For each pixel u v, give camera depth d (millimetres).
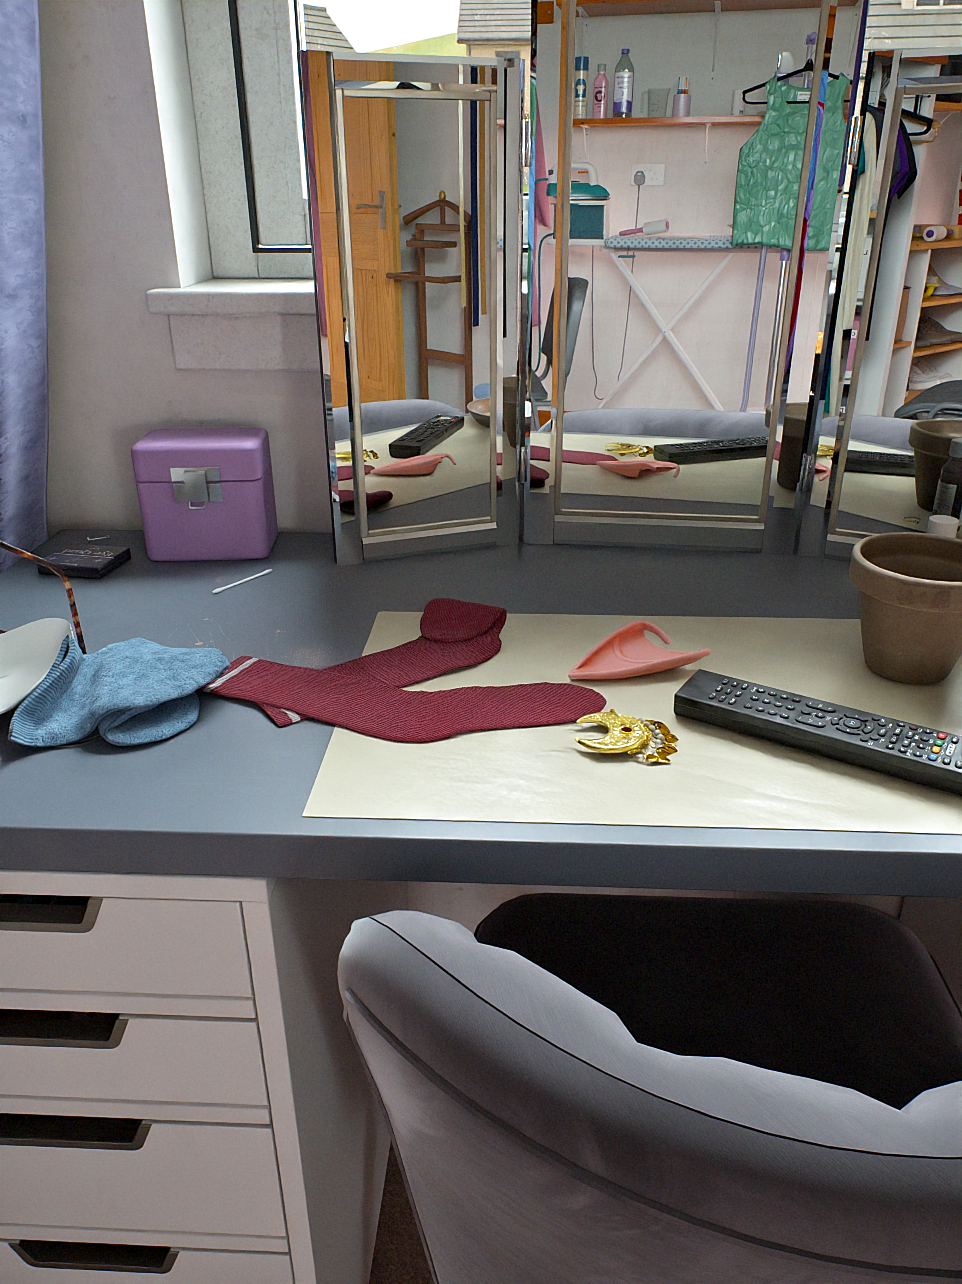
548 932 940
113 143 980
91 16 934
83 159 988
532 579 985
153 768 667
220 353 1052
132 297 1043
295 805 627
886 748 645
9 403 951
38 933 641
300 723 723
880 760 646
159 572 1007
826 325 1008
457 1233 579
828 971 888
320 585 972
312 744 695
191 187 1062
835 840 591
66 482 1136
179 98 1022
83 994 664
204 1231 766
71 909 647
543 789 641
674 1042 814
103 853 611
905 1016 843
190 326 1041
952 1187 387
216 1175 737
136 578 992
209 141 1074
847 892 595
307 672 784
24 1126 738
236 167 1084
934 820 608
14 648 804
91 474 1131
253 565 1024
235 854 606
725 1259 407
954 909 1150
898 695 757
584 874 599
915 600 716
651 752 672
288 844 601
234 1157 727
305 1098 734
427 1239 667
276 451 1108
